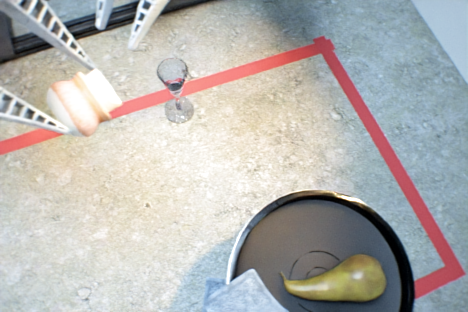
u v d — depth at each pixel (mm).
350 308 521
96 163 698
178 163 706
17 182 678
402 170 725
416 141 747
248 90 765
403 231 685
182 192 688
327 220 561
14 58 757
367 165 725
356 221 563
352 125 751
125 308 618
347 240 553
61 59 767
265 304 497
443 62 815
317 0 852
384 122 758
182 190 689
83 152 703
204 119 739
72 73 757
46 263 634
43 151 700
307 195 551
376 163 727
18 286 619
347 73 791
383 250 550
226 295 496
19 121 337
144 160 704
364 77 790
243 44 801
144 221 667
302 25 826
